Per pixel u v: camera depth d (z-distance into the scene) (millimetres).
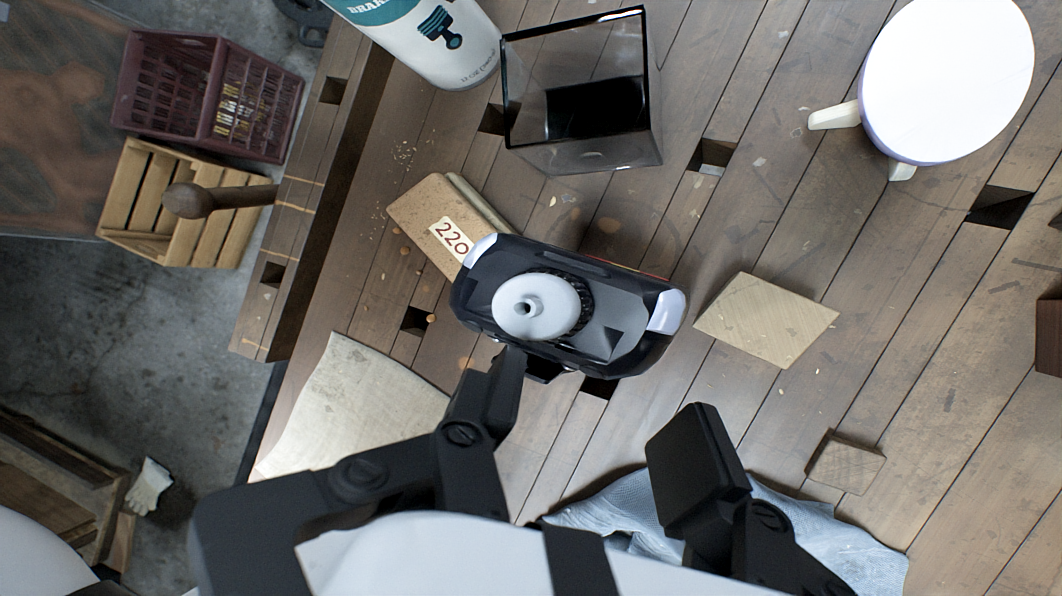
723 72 307
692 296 321
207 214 425
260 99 1363
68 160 1345
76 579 152
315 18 1264
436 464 100
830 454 288
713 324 248
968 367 276
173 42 1342
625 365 171
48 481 1908
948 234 275
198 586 79
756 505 123
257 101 1364
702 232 316
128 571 1876
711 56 308
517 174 354
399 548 73
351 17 269
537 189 350
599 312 170
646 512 302
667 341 172
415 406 392
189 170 1584
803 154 295
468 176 367
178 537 1775
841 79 287
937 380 281
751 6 300
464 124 365
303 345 426
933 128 229
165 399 1754
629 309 166
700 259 318
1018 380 269
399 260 390
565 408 353
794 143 297
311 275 444
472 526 81
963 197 272
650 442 166
